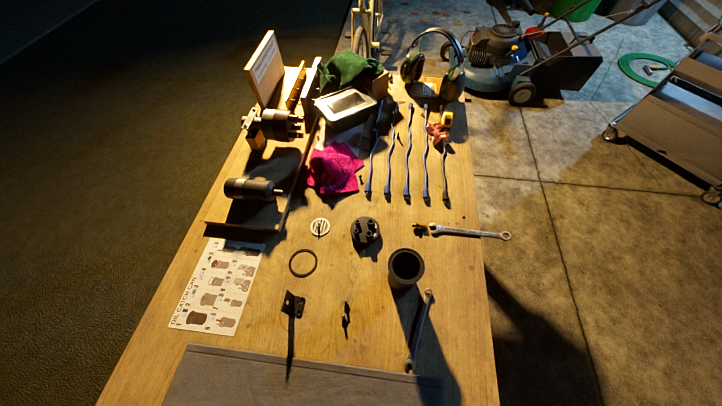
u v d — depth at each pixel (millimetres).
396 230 671
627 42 2695
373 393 488
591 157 1861
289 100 869
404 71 925
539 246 1501
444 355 525
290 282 600
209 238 657
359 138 840
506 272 1420
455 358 522
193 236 660
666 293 1365
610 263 1449
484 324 555
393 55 2548
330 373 504
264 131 721
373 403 480
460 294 588
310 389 491
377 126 866
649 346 1236
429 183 750
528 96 2073
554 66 1970
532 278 1403
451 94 875
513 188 1715
